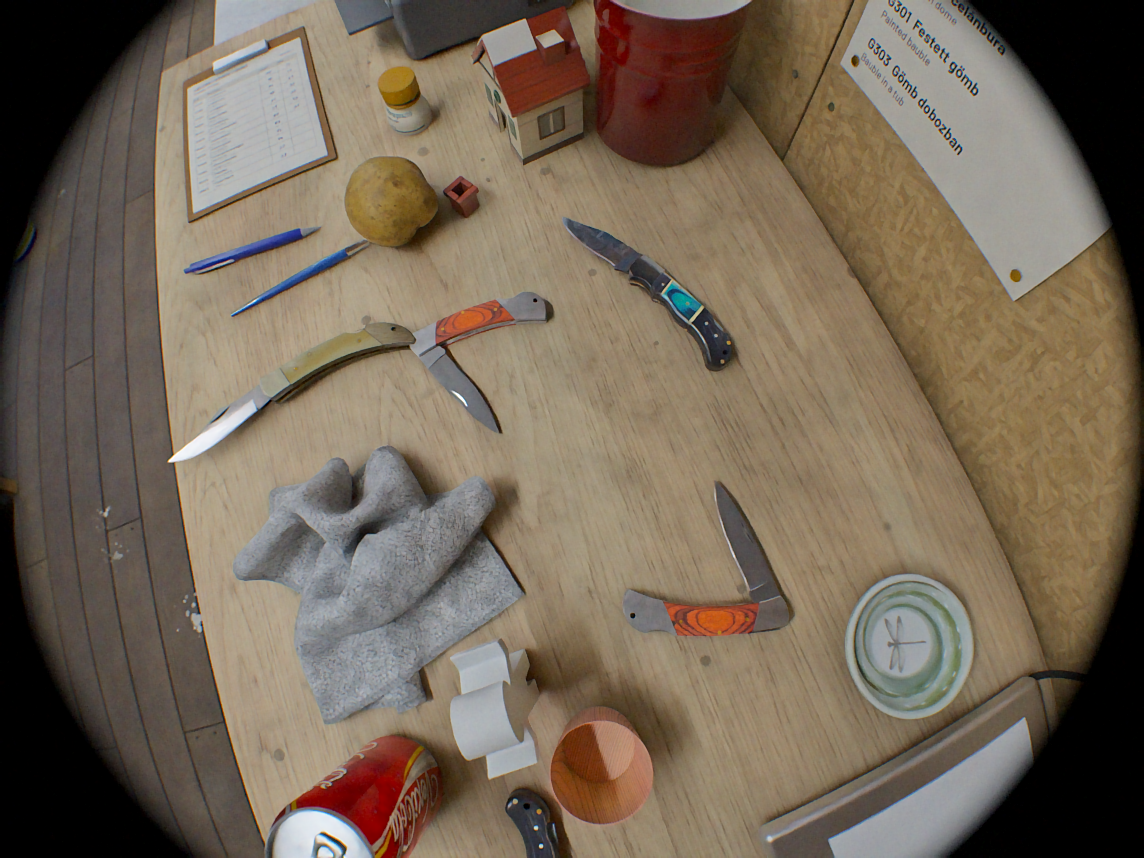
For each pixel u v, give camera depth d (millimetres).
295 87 493
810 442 373
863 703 321
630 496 367
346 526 304
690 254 420
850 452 369
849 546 351
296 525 327
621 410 385
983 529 349
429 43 478
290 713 333
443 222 438
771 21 379
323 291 424
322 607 303
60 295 1519
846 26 310
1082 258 220
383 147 466
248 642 348
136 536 1277
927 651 320
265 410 397
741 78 452
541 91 387
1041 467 293
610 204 436
